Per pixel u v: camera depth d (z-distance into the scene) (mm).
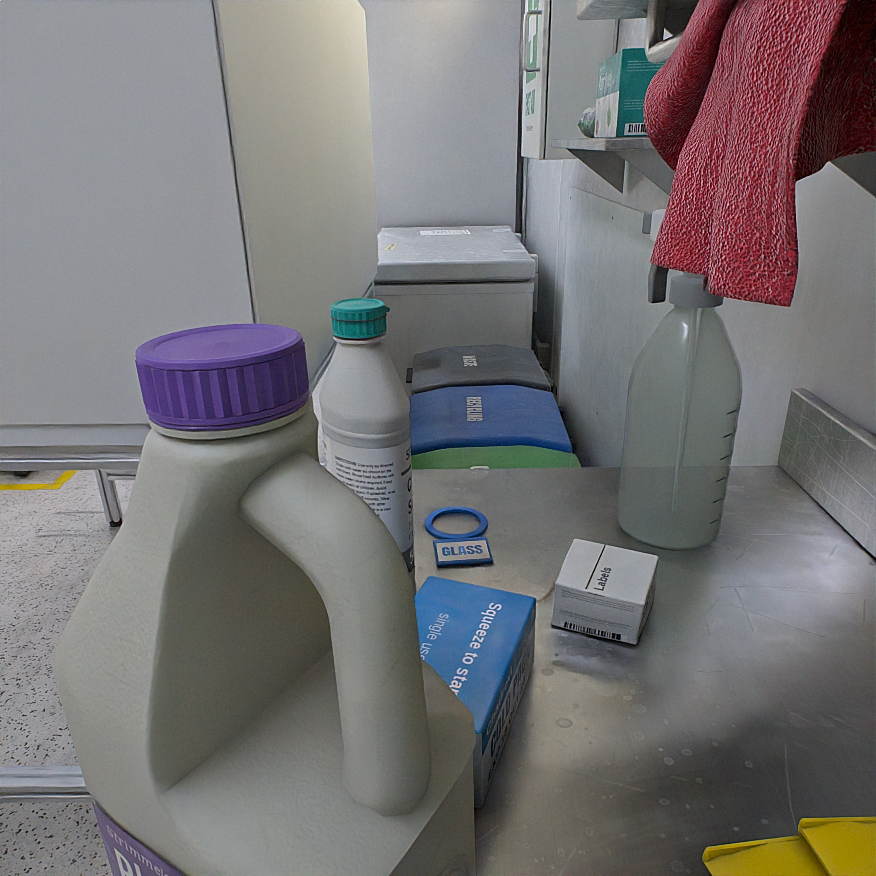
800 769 355
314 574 176
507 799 341
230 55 731
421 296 2167
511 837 323
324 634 234
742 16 290
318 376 1239
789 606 476
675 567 521
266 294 855
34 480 2720
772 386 725
